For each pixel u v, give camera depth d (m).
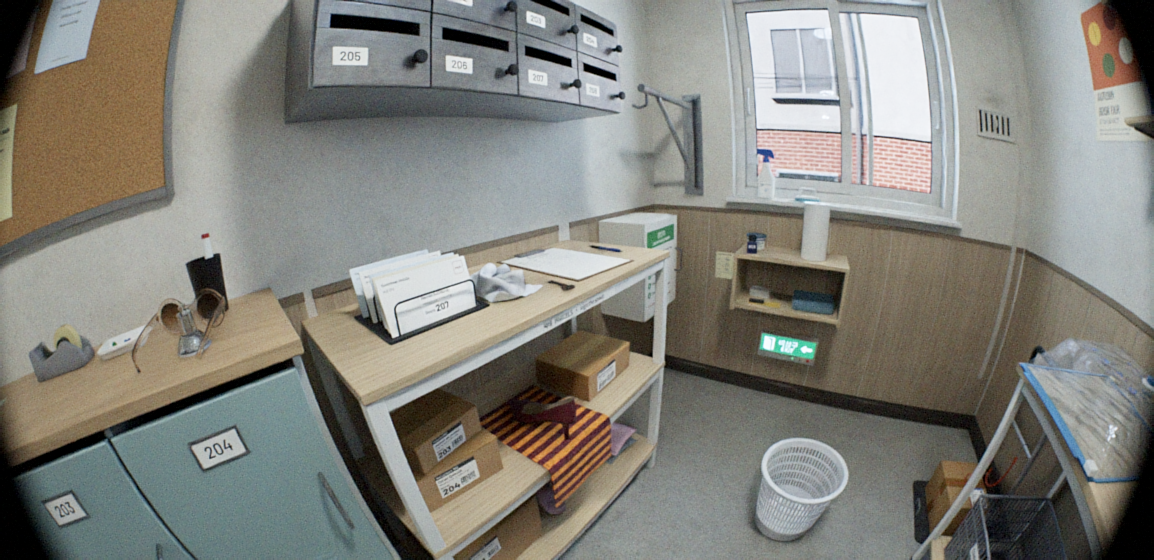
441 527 0.574
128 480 0.139
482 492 0.678
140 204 0.322
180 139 0.371
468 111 0.839
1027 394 0.339
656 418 1.244
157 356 0.262
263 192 0.544
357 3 0.405
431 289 0.630
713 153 1.619
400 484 0.456
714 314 1.817
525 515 0.833
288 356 0.345
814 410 1.492
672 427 1.555
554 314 0.700
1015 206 0.726
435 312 0.629
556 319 0.714
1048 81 0.371
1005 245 0.791
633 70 1.567
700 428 1.523
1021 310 0.716
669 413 1.659
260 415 0.313
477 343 0.557
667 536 0.984
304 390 0.378
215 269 0.410
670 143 1.740
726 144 1.567
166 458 0.196
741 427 1.484
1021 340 0.684
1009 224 0.764
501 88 0.678
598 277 0.867
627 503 1.150
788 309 1.382
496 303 0.726
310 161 0.617
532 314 0.663
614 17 1.394
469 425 0.714
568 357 1.086
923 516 0.700
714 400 1.717
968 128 0.816
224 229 0.485
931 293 1.088
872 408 1.340
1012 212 0.743
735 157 1.605
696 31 1.477
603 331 1.630
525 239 1.173
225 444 0.267
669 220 1.540
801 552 0.793
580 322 1.478
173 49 0.291
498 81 0.668
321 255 0.671
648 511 1.103
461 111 0.826
